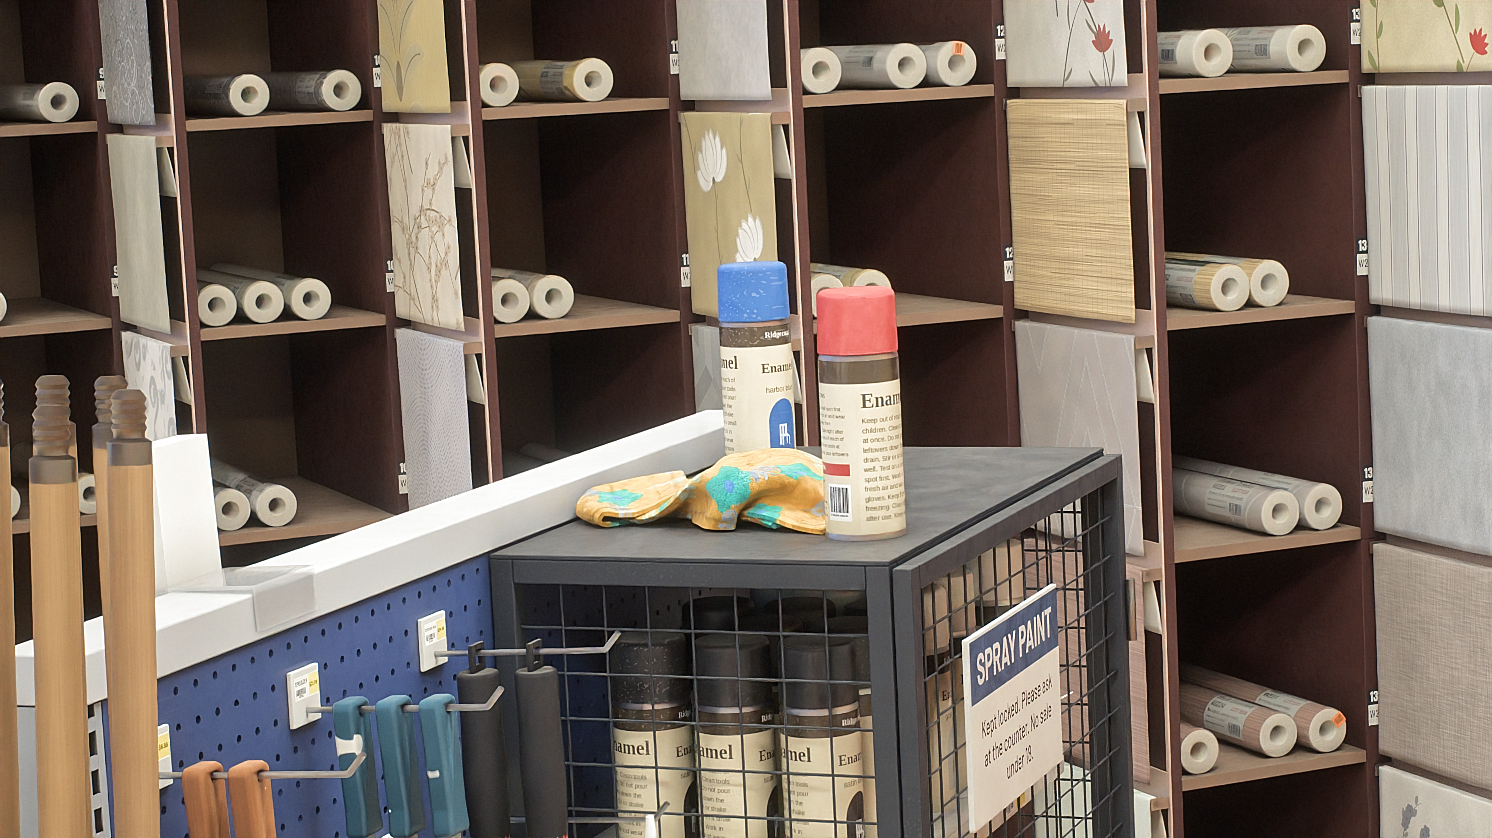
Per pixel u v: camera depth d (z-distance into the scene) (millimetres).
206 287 4693
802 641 2559
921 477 2892
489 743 2468
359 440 4968
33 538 1597
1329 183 4270
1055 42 4234
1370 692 4307
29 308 5233
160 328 4705
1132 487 4164
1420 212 4102
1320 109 4273
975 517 2658
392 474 4819
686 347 4605
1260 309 4186
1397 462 4204
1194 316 4144
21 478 5461
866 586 2464
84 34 4949
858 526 2554
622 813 2621
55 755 1600
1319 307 4220
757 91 4296
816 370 4944
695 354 4589
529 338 5111
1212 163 4537
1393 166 4152
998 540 2658
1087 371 4241
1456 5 3993
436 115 4579
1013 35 4348
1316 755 4300
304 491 5129
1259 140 4419
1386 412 4217
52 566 1594
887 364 2546
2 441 1760
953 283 4555
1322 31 4252
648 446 2923
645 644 2591
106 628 1734
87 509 4988
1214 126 4523
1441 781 4225
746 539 2591
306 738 2309
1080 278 4232
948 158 4533
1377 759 4323
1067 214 4249
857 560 2464
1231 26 4457
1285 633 4475
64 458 1595
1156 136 4096
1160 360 4129
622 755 2611
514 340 5101
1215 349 4577
